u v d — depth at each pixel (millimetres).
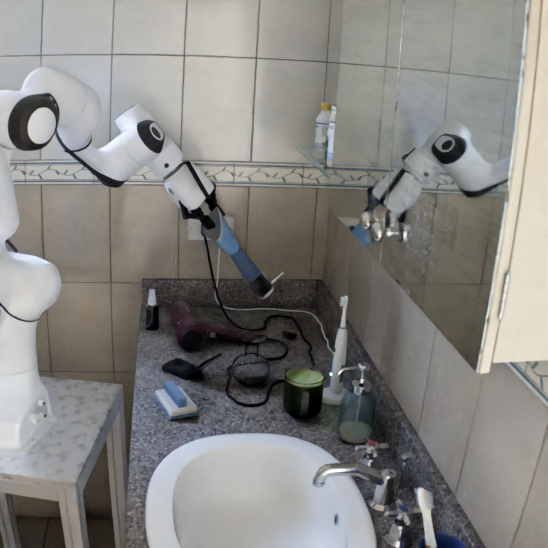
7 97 1166
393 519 1169
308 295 2109
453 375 1137
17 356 1330
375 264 1584
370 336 1616
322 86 1916
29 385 1363
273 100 1910
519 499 889
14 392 1337
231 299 2075
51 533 2199
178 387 1544
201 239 1987
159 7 1773
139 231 1982
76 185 1907
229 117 1909
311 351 1819
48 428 1391
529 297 695
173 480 1229
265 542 1279
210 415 1479
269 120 1928
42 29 1741
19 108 1138
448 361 1160
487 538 976
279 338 1887
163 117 1880
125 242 1986
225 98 1888
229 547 1257
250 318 2008
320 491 1297
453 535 1056
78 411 1486
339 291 1910
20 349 1330
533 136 635
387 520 1166
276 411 1514
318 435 1428
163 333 1870
